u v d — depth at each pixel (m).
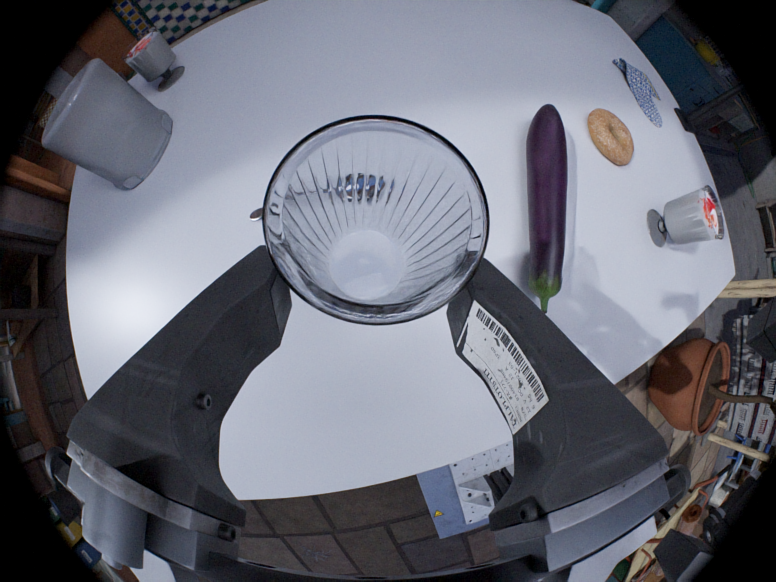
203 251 0.258
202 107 0.259
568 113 0.279
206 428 0.054
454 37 0.274
